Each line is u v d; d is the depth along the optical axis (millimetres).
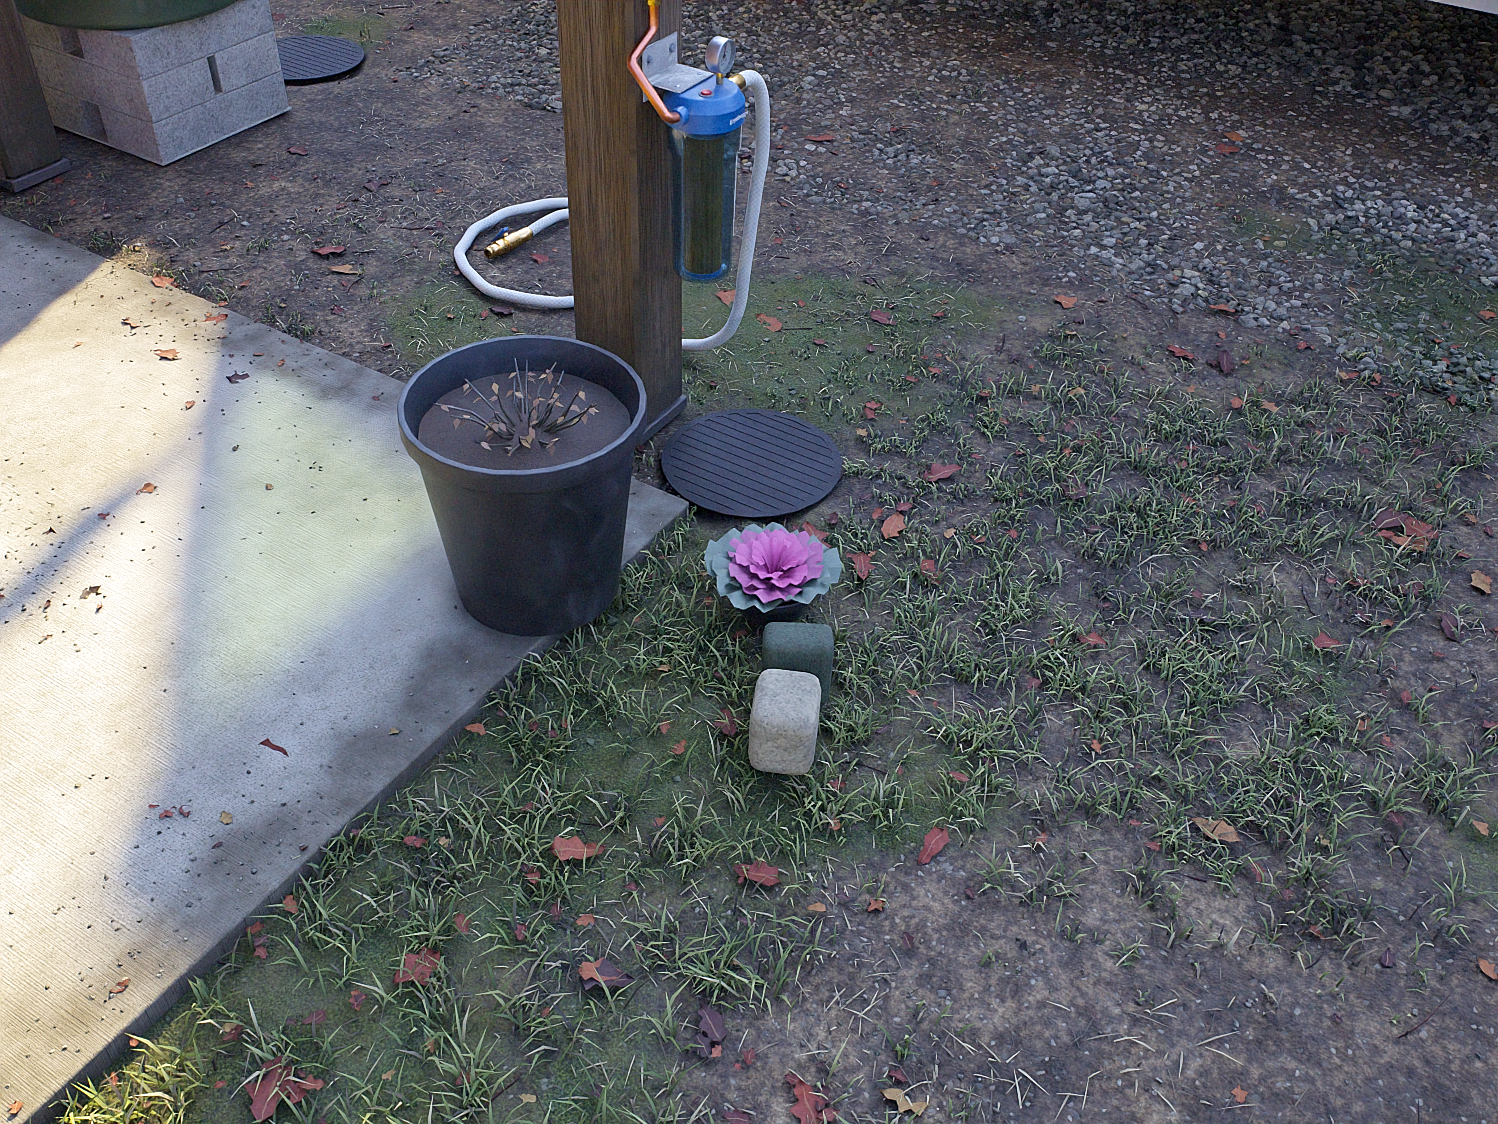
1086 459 2475
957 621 2140
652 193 2189
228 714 1939
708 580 2196
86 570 2157
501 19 4045
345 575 2168
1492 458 2545
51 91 3313
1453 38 4239
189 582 2144
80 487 2313
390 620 2094
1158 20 4220
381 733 1922
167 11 3067
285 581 2153
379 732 1923
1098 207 3245
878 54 3923
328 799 1831
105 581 2140
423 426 1979
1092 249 3080
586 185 2189
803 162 3370
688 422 2512
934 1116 1543
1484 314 2909
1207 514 2363
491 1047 1574
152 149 3225
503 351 2073
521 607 2027
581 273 2302
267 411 2497
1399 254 3118
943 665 2081
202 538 2225
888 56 3927
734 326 2542
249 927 1677
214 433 2441
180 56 3168
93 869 1735
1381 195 3344
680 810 1868
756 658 2076
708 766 1935
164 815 1798
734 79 2106
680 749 1936
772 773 1903
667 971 1688
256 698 1964
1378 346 2801
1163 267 3030
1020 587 2204
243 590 2134
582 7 2003
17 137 3066
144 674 1992
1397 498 2429
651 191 2185
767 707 1827
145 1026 1604
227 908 1698
